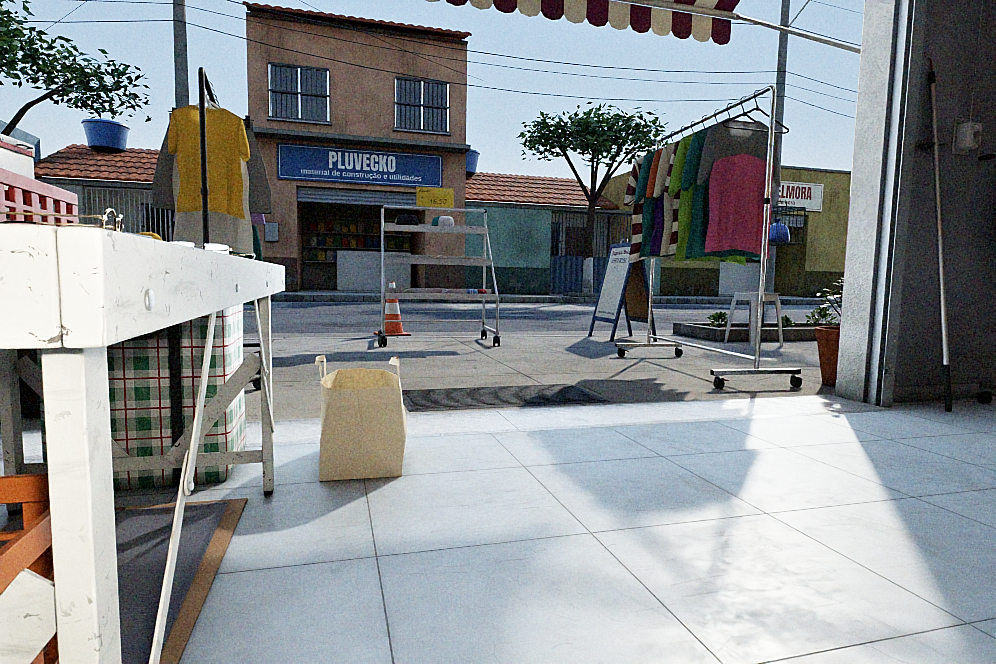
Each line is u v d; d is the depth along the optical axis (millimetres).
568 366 3611
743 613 949
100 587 368
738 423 2232
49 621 367
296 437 1913
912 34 2418
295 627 889
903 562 1134
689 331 5713
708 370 3551
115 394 1403
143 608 910
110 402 1402
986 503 1452
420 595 985
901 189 2482
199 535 1167
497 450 1824
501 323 6996
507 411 2344
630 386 2964
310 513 1316
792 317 9364
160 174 2854
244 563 1083
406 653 832
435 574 1055
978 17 2624
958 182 2687
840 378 2774
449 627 896
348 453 1524
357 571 1061
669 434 2053
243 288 773
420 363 3624
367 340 4869
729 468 1689
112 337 310
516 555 1134
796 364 3887
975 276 2773
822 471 1677
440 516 1312
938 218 2535
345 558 1109
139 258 355
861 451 1886
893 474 1662
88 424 353
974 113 2672
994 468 1734
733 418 2304
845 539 1232
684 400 2638
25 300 289
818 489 1529
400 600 969
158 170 2852
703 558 1135
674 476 1611
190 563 1054
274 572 1052
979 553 1178
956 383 2808
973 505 1437
